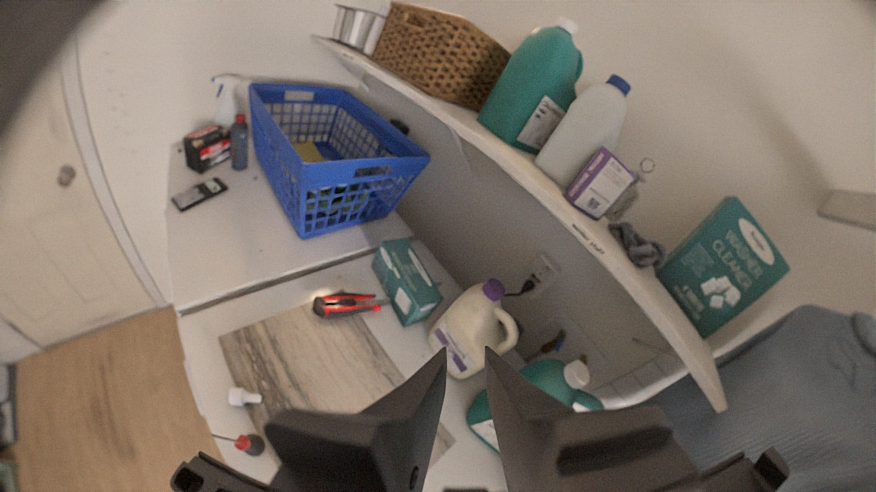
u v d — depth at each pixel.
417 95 0.435
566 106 0.426
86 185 0.375
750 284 0.239
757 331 0.297
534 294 0.662
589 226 0.326
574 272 0.609
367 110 0.784
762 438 0.138
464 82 0.488
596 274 0.570
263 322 0.419
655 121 0.388
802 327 0.174
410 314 0.537
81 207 0.387
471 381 0.546
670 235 0.427
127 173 0.495
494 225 0.739
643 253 0.325
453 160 0.775
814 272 0.187
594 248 0.306
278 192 0.628
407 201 0.960
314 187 0.477
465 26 0.371
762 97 0.208
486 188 0.725
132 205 0.570
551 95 0.383
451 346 0.516
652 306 0.264
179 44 0.392
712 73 0.267
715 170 0.327
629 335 0.534
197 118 0.602
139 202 0.591
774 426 0.130
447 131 0.759
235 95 0.654
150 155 0.537
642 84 0.379
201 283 0.394
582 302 0.610
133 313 0.792
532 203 0.644
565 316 0.648
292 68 0.732
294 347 0.421
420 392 0.076
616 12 0.348
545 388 0.339
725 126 0.286
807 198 0.185
